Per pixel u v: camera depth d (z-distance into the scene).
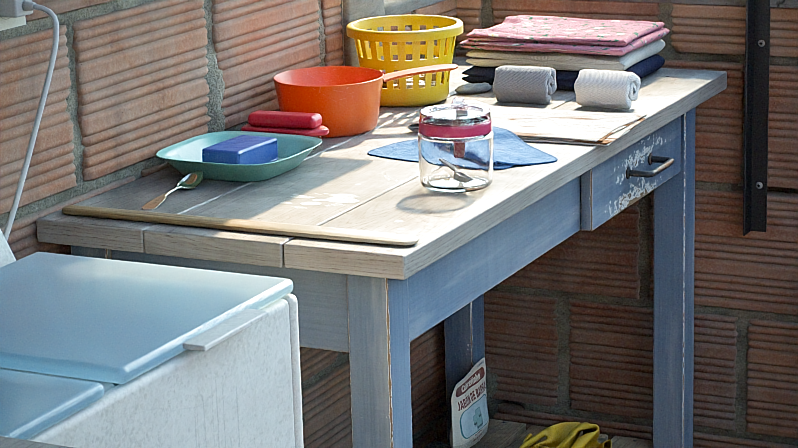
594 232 3.550
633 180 3.030
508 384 3.698
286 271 2.388
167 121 2.739
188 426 1.880
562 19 3.362
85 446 1.730
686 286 3.347
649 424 3.594
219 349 1.920
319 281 2.371
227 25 2.858
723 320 3.481
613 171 2.947
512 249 2.673
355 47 3.191
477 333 3.555
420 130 2.545
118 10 2.622
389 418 2.364
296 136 2.762
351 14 3.172
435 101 3.102
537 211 2.742
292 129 2.801
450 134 2.514
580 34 3.197
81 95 2.558
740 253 3.440
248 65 2.920
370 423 2.377
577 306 3.599
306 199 2.531
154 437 1.828
